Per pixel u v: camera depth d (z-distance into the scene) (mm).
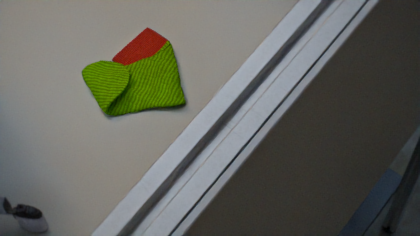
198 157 593
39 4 1357
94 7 1354
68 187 1210
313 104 653
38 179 1215
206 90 1283
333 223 1082
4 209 1151
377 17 669
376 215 1935
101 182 1213
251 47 1319
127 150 1237
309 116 664
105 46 1320
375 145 1015
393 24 731
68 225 1183
